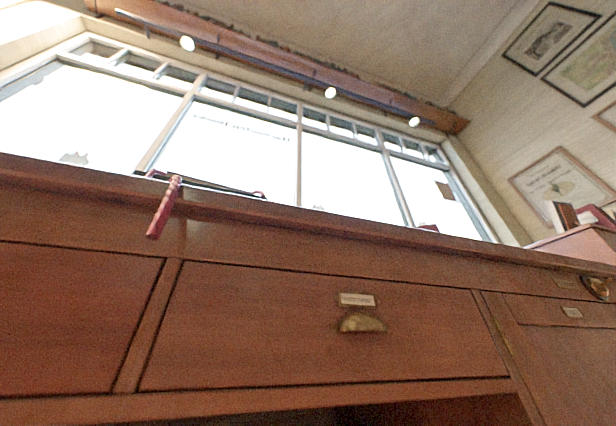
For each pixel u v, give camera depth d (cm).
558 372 35.5
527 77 215.8
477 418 34.7
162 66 185.6
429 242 39.7
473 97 269.6
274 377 22.7
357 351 26.9
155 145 132.8
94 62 159.9
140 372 19.9
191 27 188.5
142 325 21.8
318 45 254.9
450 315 34.4
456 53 263.2
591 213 110.3
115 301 22.3
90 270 23.1
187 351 21.7
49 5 165.2
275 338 24.9
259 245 31.0
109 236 25.6
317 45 254.9
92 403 17.9
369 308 30.7
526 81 216.0
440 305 35.0
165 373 20.3
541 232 184.4
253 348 23.6
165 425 61.0
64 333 19.8
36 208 24.9
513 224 194.8
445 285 38.0
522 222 198.4
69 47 162.3
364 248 36.9
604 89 162.8
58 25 156.3
